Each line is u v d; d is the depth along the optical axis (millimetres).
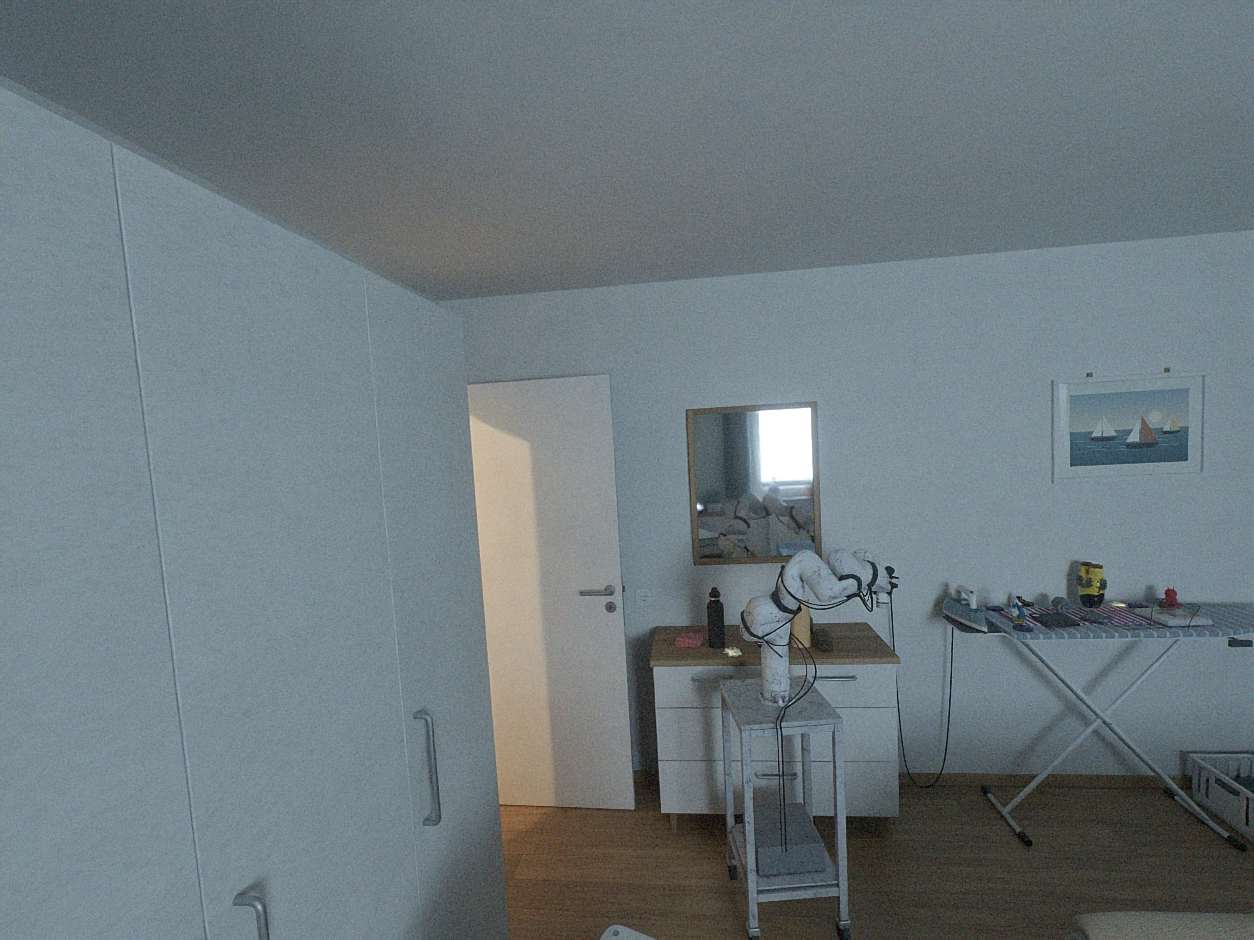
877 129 1433
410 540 1279
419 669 1291
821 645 2438
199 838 715
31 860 537
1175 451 2563
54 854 556
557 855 2475
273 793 840
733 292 2724
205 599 740
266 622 842
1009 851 2351
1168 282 2519
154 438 680
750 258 2460
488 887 1629
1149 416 2563
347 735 1020
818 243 2309
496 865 1697
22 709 536
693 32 1047
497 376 2883
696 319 2753
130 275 661
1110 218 2208
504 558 2722
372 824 1083
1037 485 2646
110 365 633
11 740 526
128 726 633
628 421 2829
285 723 871
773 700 2024
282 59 1056
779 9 1002
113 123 1224
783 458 2750
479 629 1654
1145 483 2595
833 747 1930
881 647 2457
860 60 1156
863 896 2169
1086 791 2693
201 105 1179
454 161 1472
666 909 2162
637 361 2801
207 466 753
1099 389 2577
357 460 1091
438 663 1386
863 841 2454
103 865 600
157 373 688
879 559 2751
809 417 2721
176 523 704
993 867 2273
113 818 613
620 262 2411
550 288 2761
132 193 668
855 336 2680
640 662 2923
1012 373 2619
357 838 1035
